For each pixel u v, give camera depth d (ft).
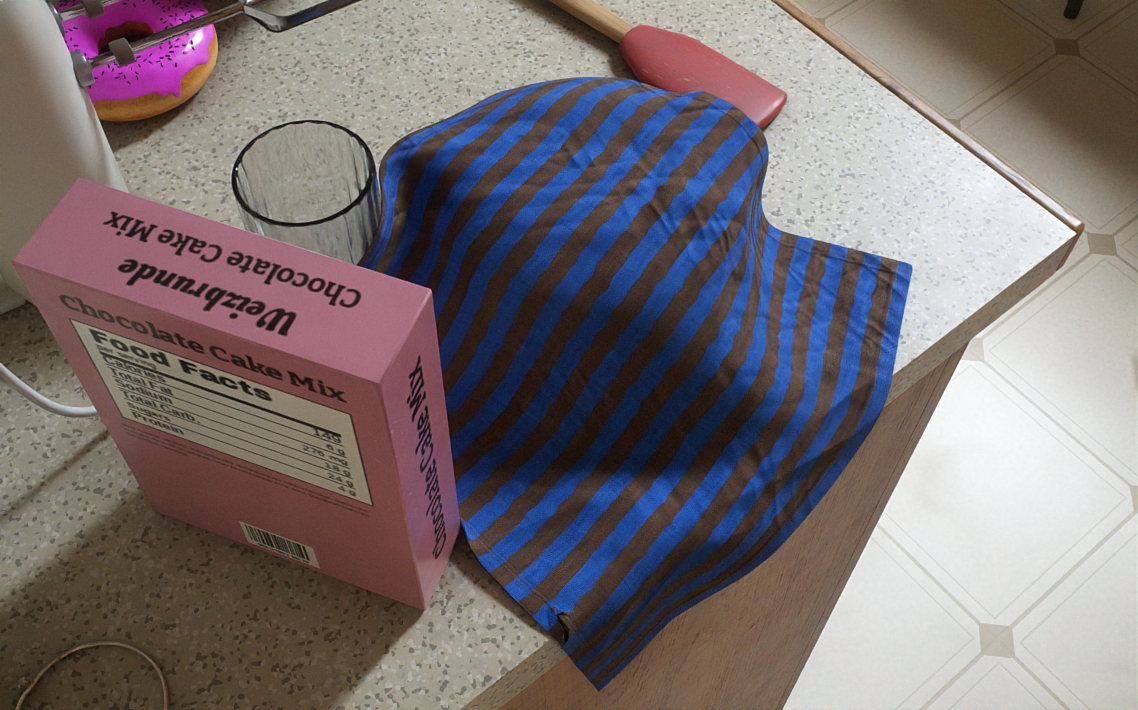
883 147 2.361
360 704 1.742
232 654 1.780
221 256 1.399
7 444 1.967
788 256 2.199
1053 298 5.915
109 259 1.394
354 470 1.504
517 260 1.900
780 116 2.402
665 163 1.984
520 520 1.902
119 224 1.423
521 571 1.850
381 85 2.432
